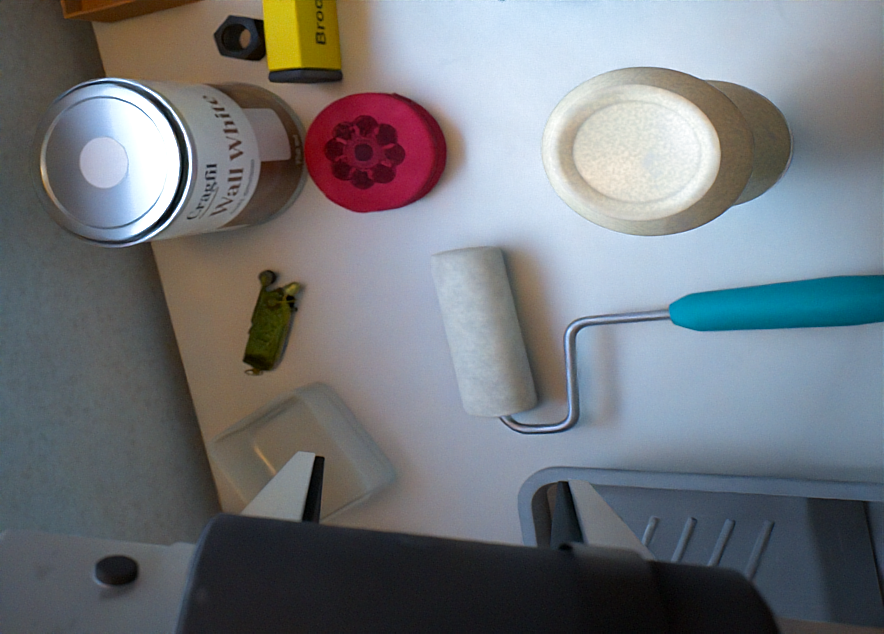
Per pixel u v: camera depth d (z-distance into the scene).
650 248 0.580
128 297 0.743
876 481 0.525
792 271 0.545
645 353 0.580
